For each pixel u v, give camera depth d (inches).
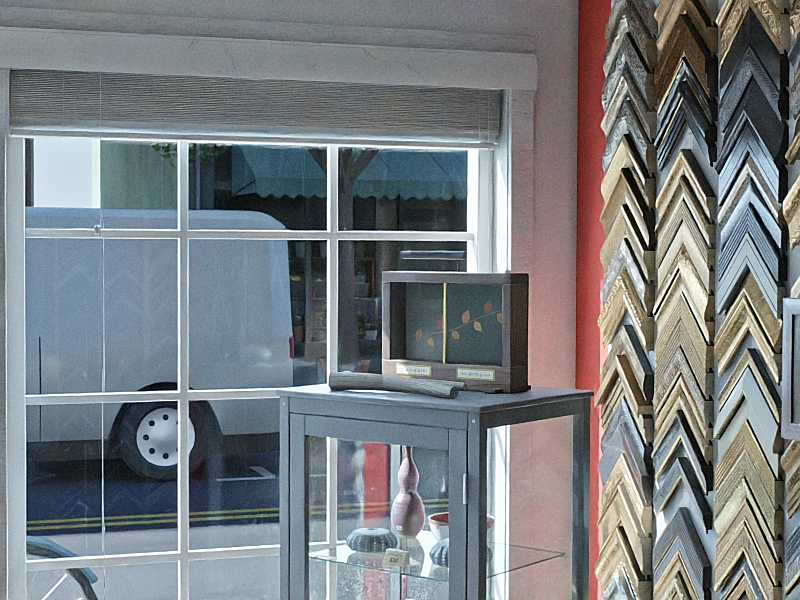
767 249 115.79
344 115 144.17
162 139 138.38
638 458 136.37
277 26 139.85
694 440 126.94
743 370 119.59
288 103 142.21
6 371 132.98
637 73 134.97
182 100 138.89
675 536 130.03
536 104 149.62
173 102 138.75
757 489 117.29
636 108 136.56
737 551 120.28
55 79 135.07
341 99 143.93
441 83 143.59
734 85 119.93
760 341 117.06
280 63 138.19
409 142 146.27
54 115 135.11
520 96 148.26
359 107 144.64
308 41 140.88
